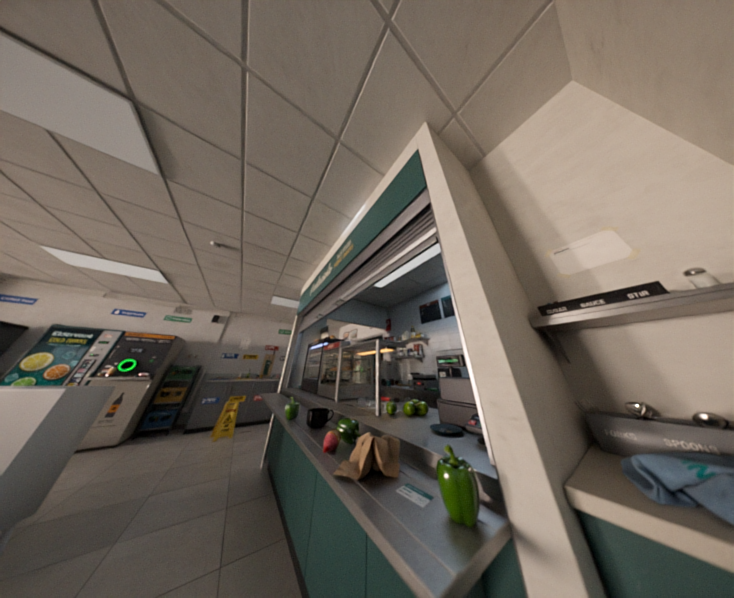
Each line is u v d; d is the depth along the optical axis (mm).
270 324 5398
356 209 1822
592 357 675
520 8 813
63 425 1301
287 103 1106
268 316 5377
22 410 1210
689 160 622
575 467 433
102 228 2093
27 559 1124
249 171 1484
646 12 521
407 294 3789
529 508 348
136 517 1452
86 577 1029
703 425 412
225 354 4520
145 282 3367
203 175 1518
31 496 1191
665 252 610
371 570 622
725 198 550
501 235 1093
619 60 685
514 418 403
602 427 522
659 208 645
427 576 264
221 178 1540
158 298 4107
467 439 654
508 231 1065
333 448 678
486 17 834
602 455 488
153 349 3323
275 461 1887
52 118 1167
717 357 496
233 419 3328
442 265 2757
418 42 898
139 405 3035
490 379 462
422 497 430
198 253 2524
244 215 1903
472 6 809
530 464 363
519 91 1052
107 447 2765
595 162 826
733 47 414
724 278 518
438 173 897
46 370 2692
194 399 3930
